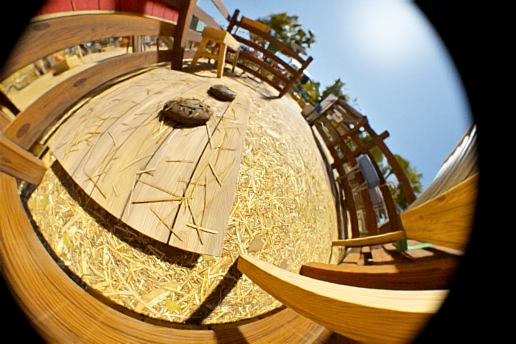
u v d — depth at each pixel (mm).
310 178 649
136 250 150
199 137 279
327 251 413
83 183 85
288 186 481
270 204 381
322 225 493
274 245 309
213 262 219
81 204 96
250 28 684
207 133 298
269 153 530
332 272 153
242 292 188
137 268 125
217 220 202
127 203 138
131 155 176
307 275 237
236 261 241
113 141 160
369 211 468
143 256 151
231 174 267
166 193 184
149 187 172
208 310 126
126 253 130
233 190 249
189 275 175
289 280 93
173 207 179
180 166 221
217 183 240
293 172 560
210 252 165
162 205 171
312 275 218
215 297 159
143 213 146
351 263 211
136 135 199
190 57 750
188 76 471
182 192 200
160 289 121
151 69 549
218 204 219
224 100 439
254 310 152
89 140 115
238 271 226
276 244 314
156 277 137
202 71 861
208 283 180
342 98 1066
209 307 133
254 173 416
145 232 132
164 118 259
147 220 144
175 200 186
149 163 191
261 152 503
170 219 166
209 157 263
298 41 6529
